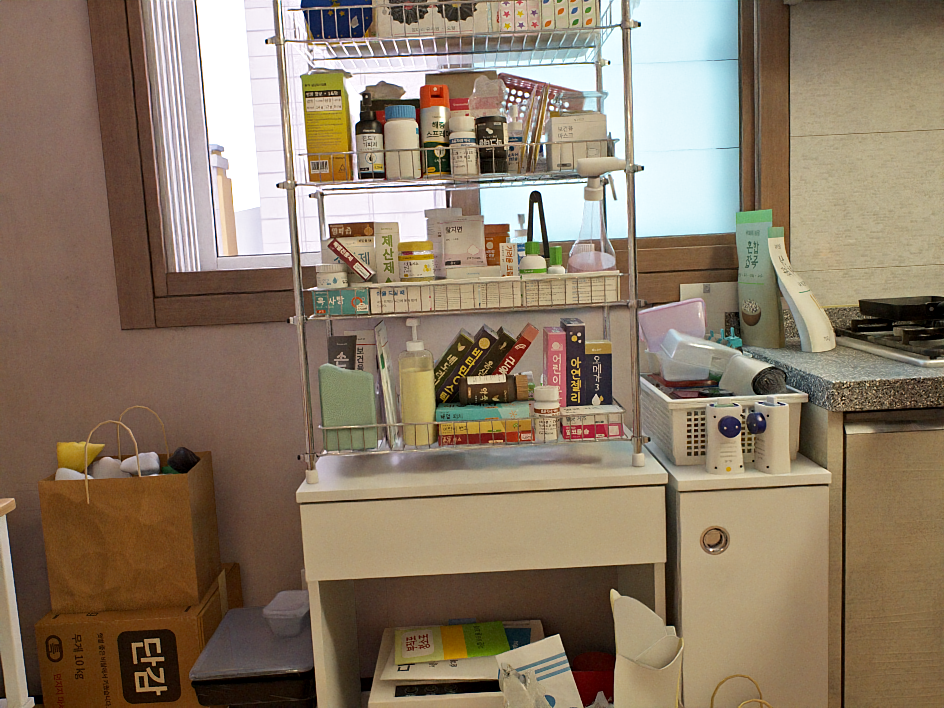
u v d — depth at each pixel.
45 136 1.896
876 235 1.947
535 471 1.461
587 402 1.576
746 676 1.412
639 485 1.429
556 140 1.407
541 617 2.061
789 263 1.842
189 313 1.932
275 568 2.034
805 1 1.869
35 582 2.029
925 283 1.963
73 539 1.709
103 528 1.710
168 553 1.725
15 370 1.963
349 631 1.759
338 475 1.498
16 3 1.859
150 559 1.725
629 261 1.415
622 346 1.978
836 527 1.438
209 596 1.784
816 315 1.727
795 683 1.452
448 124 1.427
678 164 1.944
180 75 2.000
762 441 1.419
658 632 1.292
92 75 1.881
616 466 1.467
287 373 1.974
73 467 1.765
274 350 1.966
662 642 1.252
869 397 1.390
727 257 1.939
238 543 2.025
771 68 1.883
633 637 1.307
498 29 1.433
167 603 1.737
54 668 1.700
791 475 1.402
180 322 1.935
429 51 1.510
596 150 1.410
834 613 1.458
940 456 1.425
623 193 1.951
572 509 1.422
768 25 1.871
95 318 1.950
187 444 1.992
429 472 1.488
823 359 1.623
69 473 1.724
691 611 1.433
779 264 1.757
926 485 1.431
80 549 1.713
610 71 1.915
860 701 1.480
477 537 1.425
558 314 1.966
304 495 1.407
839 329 1.869
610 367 1.567
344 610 1.709
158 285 1.926
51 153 1.901
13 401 1.972
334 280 1.450
